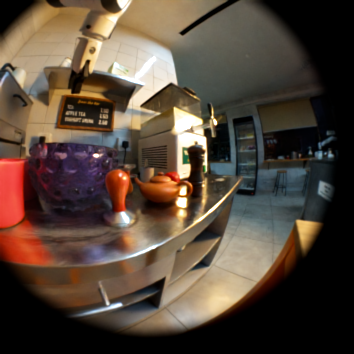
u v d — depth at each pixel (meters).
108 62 0.643
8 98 0.114
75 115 0.521
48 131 0.431
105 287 0.057
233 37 0.609
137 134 0.764
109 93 0.640
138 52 0.814
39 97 0.372
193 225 0.131
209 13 0.377
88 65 0.188
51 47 0.328
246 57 0.853
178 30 0.795
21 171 0.078
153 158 0.539
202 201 0.216
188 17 0.540
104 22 0.106
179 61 1.466
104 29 0.125
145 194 0.221
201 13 0.426
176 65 1.583
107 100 0.632
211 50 1.037
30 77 0.294
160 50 1.011
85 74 0.195
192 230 0.129
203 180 0.258
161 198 0.208
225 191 0.253
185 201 0.230
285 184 1.072
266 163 1.678
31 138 0.359
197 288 0.245
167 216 0.167
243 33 0.452
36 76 0.324
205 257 0.437
